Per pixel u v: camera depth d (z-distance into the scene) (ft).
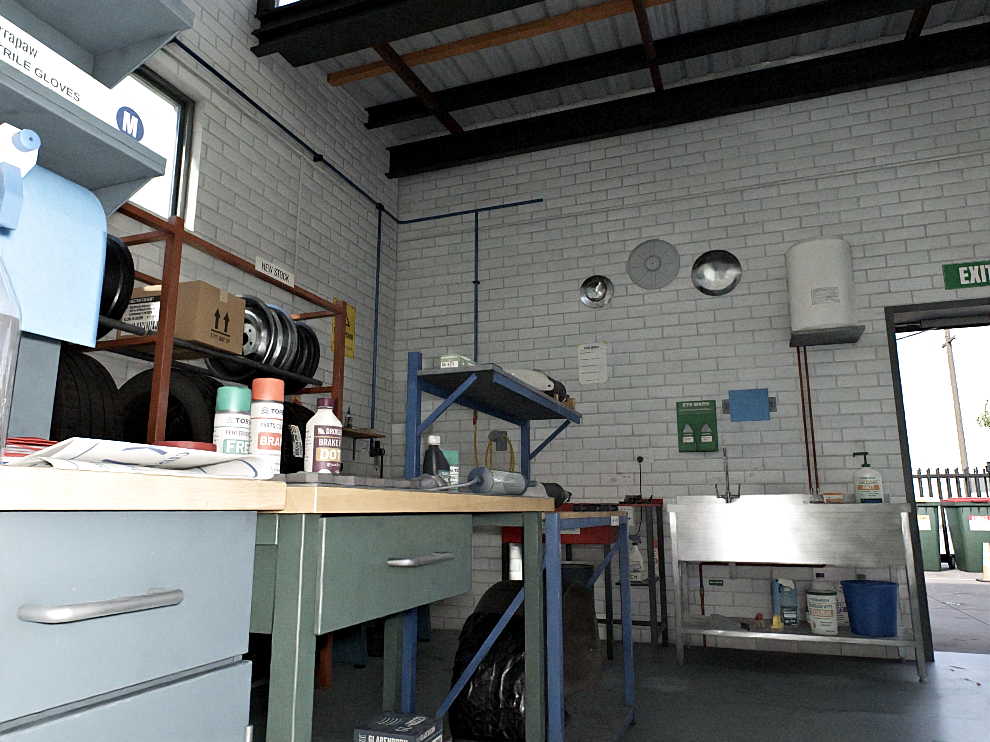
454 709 6.346
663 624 14.183
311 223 15.164
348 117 16.974
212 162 12.378
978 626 16.792
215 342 9.581
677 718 9.435
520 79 16.488
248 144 13.350
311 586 2.832
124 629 1.974
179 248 8.729
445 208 18.597
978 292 13.776
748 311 15.290
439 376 7.062
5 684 1.654
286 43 13.384
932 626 16.797
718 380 15.249
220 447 4.183
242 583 2.440
